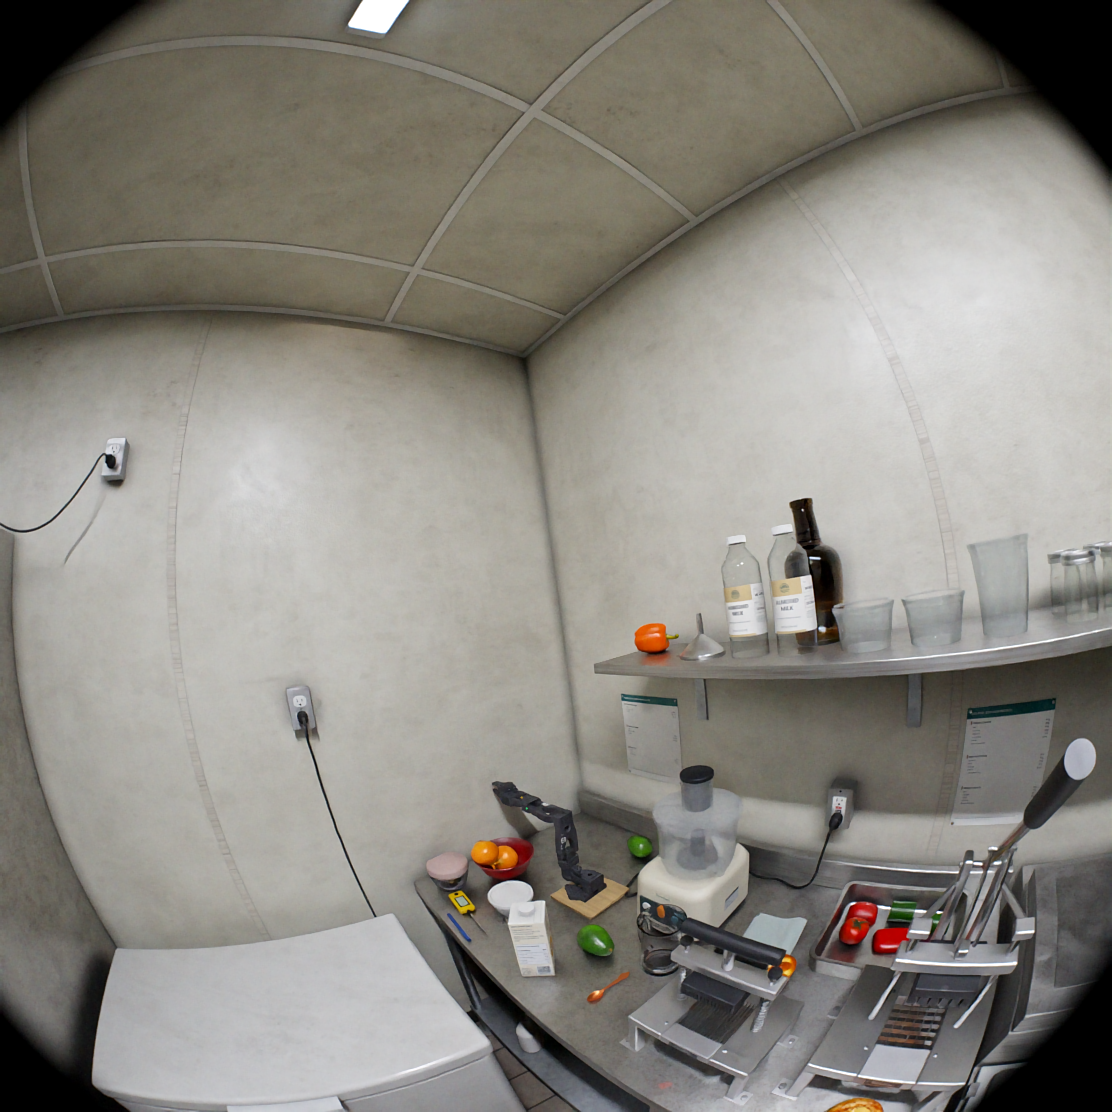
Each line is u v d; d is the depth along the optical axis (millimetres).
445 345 1338
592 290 1171
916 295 452
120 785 551
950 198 272
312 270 852
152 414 731
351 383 1112
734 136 505
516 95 435
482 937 706
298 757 877
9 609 401
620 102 454
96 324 570
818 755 723
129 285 558
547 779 1315
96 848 434
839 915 491
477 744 1190
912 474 555
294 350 1004
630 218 842
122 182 250
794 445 764
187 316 780
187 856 610
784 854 725
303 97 311
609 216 836
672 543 1061
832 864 616
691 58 299
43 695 453
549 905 825
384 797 988
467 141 553
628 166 650
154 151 236
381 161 559
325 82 294
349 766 952
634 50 303
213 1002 311
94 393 602
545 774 1314
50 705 462
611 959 592
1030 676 341
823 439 706
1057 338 205
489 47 299
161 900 505
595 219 848
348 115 402
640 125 518
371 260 883
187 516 793
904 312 489
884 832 553
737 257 776
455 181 671
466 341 1385
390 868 941
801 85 282
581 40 287
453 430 1311
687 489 1011
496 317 1274
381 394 1170
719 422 913
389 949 671
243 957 505
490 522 1345
